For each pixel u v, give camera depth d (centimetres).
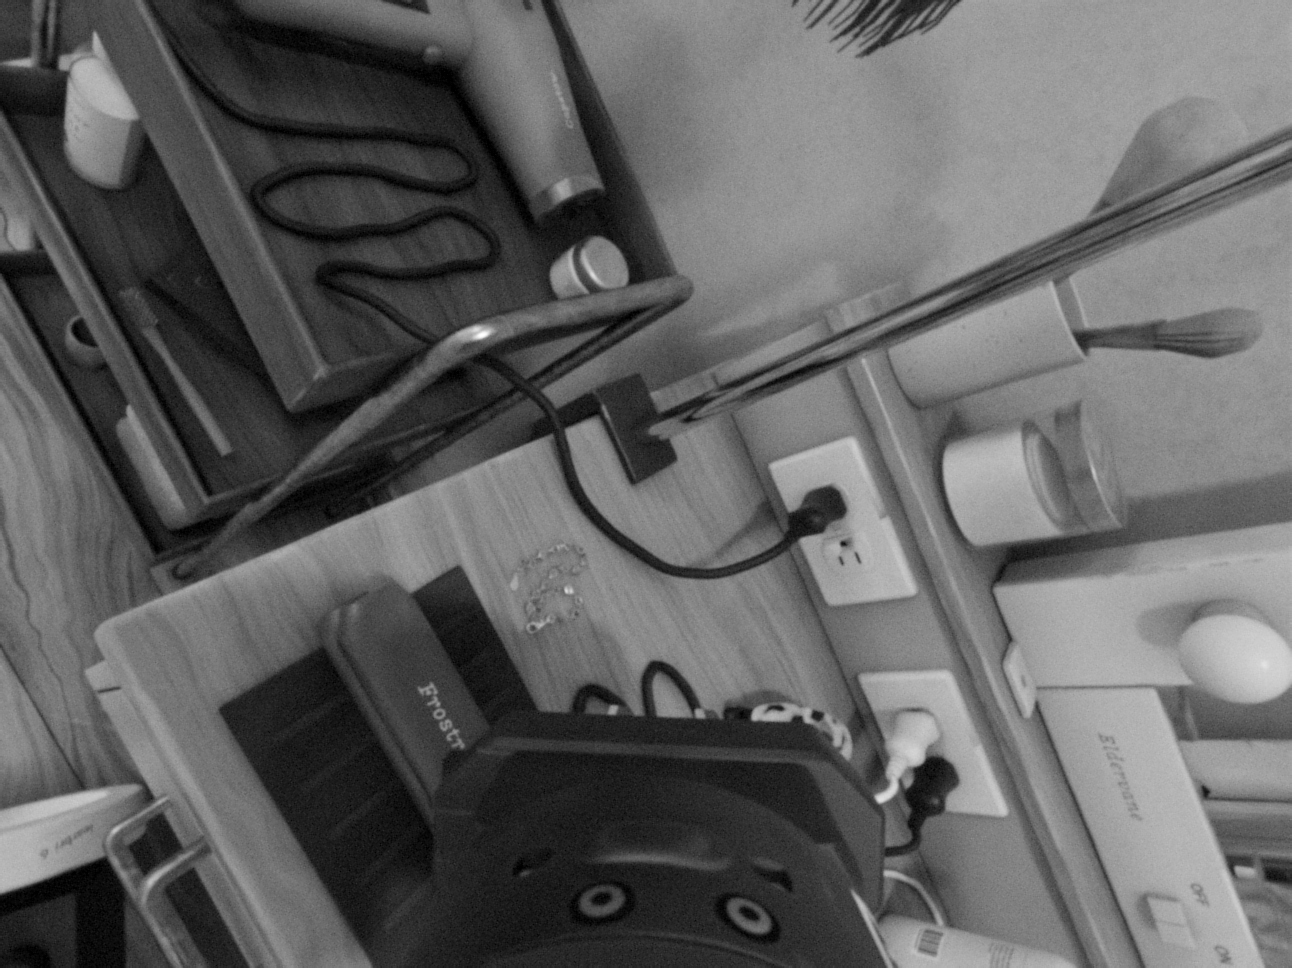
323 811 23.0
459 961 7.6
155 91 30.6
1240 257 38.0
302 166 37.0
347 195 39.2
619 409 38.0
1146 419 43.4
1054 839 42.0
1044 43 39.9
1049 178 42.0
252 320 33.0
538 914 7.9
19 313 67.0
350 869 23.2
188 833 38.7
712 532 42.1
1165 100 37.6
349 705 24.5
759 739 17.6
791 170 51.9
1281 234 36.7
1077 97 39.8
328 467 59.4
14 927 53.9
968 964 38.9
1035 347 35.7
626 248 53.9
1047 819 41.8
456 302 42.9
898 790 49.2
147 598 81.7
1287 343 38.1
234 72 36.2
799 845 10.5
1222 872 41.1
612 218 53.6
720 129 54.2
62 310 73.5
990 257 45.6
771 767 16.4
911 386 40.8
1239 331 29.7
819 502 41.5
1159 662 39.0
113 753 76.1
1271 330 38.3
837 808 16.6
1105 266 41.9
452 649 27.8
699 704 36.9
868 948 8.9
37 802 69.0
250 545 91.0
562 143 44.2
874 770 48.6
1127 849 44.3
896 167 47.2
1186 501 43.7
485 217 46.3
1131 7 37.1
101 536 80.0
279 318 31.1
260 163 36.0
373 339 38.2
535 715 19.0
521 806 14.0
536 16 43.2
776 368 31.1
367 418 37.9
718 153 55.1
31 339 67.2
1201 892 42.3
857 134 48.0
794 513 41.4
